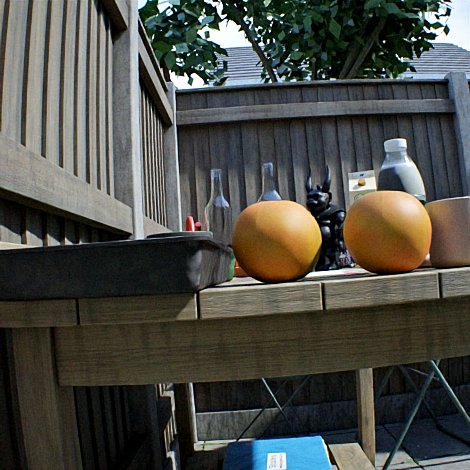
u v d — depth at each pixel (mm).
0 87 656
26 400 477
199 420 2323
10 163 604
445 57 12434
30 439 474
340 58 6557
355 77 6607
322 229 1255
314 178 2447
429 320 496
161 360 492
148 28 4643
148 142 1896
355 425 2321
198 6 6193
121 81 1384
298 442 1366
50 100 859
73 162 1005
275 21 8107
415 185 783
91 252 427
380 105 2441
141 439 1247
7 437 600
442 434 2065
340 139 2464
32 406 477
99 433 996
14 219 700
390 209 489
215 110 2435
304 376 1792
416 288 459
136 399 1305
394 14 5699
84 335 494
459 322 496
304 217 523
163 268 426
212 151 2456
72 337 494
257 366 492
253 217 520
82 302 457
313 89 2493
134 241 419
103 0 1222
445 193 2447
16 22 705
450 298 498
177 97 2481
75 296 434
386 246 486
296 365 492
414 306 497
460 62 11886
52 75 872
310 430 2319
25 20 751
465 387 2337
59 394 491
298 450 1300
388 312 497
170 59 4588
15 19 699
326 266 1246
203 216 2430
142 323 495
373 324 496
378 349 493
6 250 425
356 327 495
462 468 1665
